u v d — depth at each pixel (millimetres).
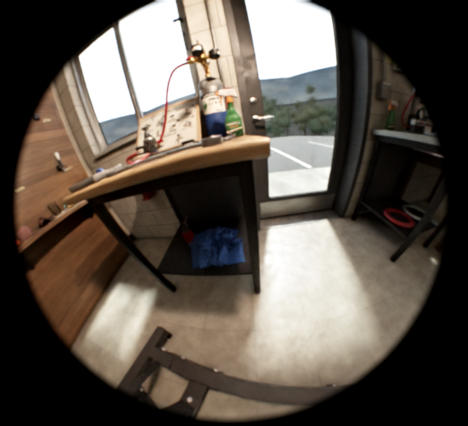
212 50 359
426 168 691
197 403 220
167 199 1092
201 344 508
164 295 789
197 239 902
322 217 1187
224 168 301
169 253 844
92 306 657
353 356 299
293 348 425
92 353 380
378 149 653
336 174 1029
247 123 735
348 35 395
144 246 1301
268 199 1225
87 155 846
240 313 639
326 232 1019
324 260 804
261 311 627
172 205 1027
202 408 244
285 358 395
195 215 1089
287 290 701
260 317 599
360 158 776
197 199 997
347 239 889
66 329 398
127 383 246
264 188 1160
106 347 436
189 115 614
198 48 319
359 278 606
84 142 776
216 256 712
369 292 511
